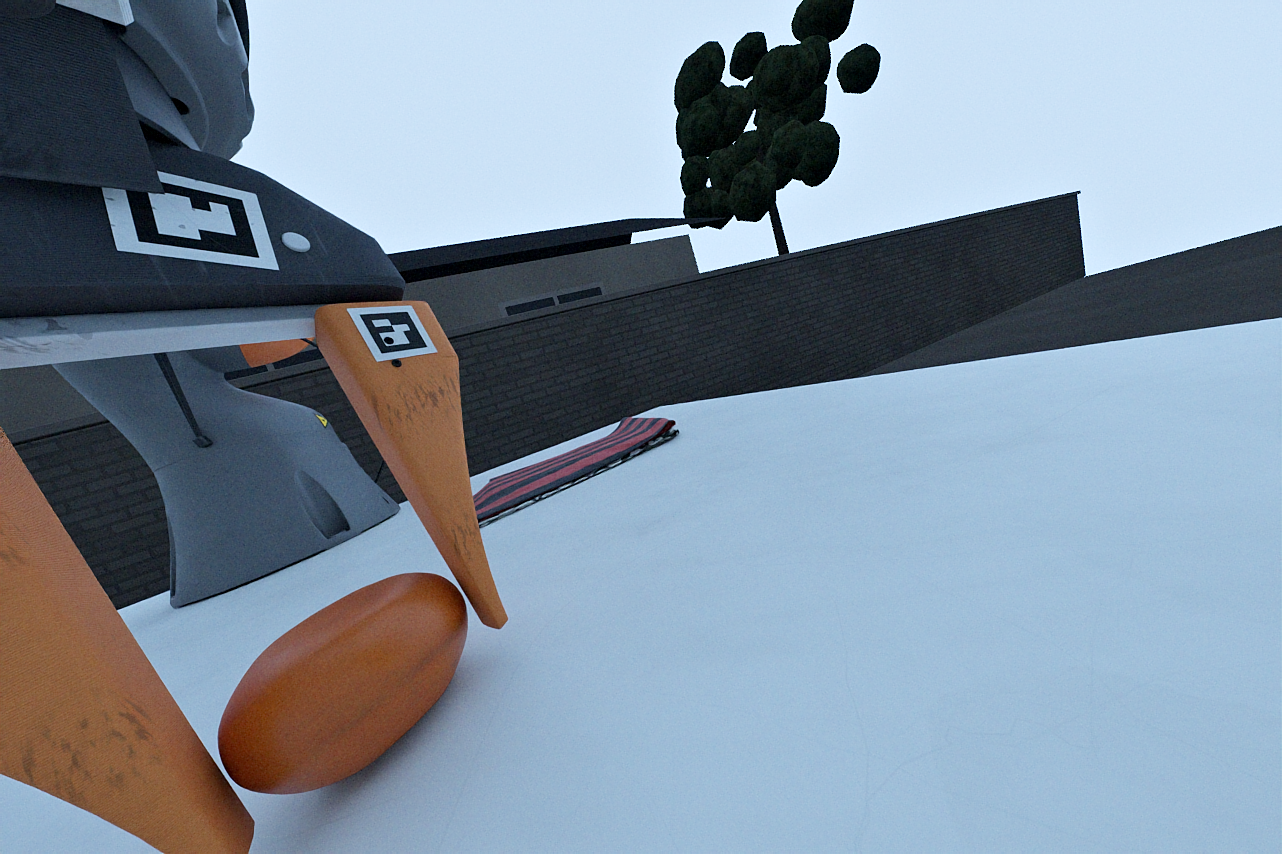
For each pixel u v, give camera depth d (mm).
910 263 4728
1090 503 84
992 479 107
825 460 167
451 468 100
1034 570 72
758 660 73
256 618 222
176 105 93
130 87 72
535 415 2899
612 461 314
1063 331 3210
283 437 403
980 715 51
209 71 93
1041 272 6177
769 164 4349
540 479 306
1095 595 62
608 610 107
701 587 103
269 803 78
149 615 361
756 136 3994
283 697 66
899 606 74
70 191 63
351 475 460
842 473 147
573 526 194
